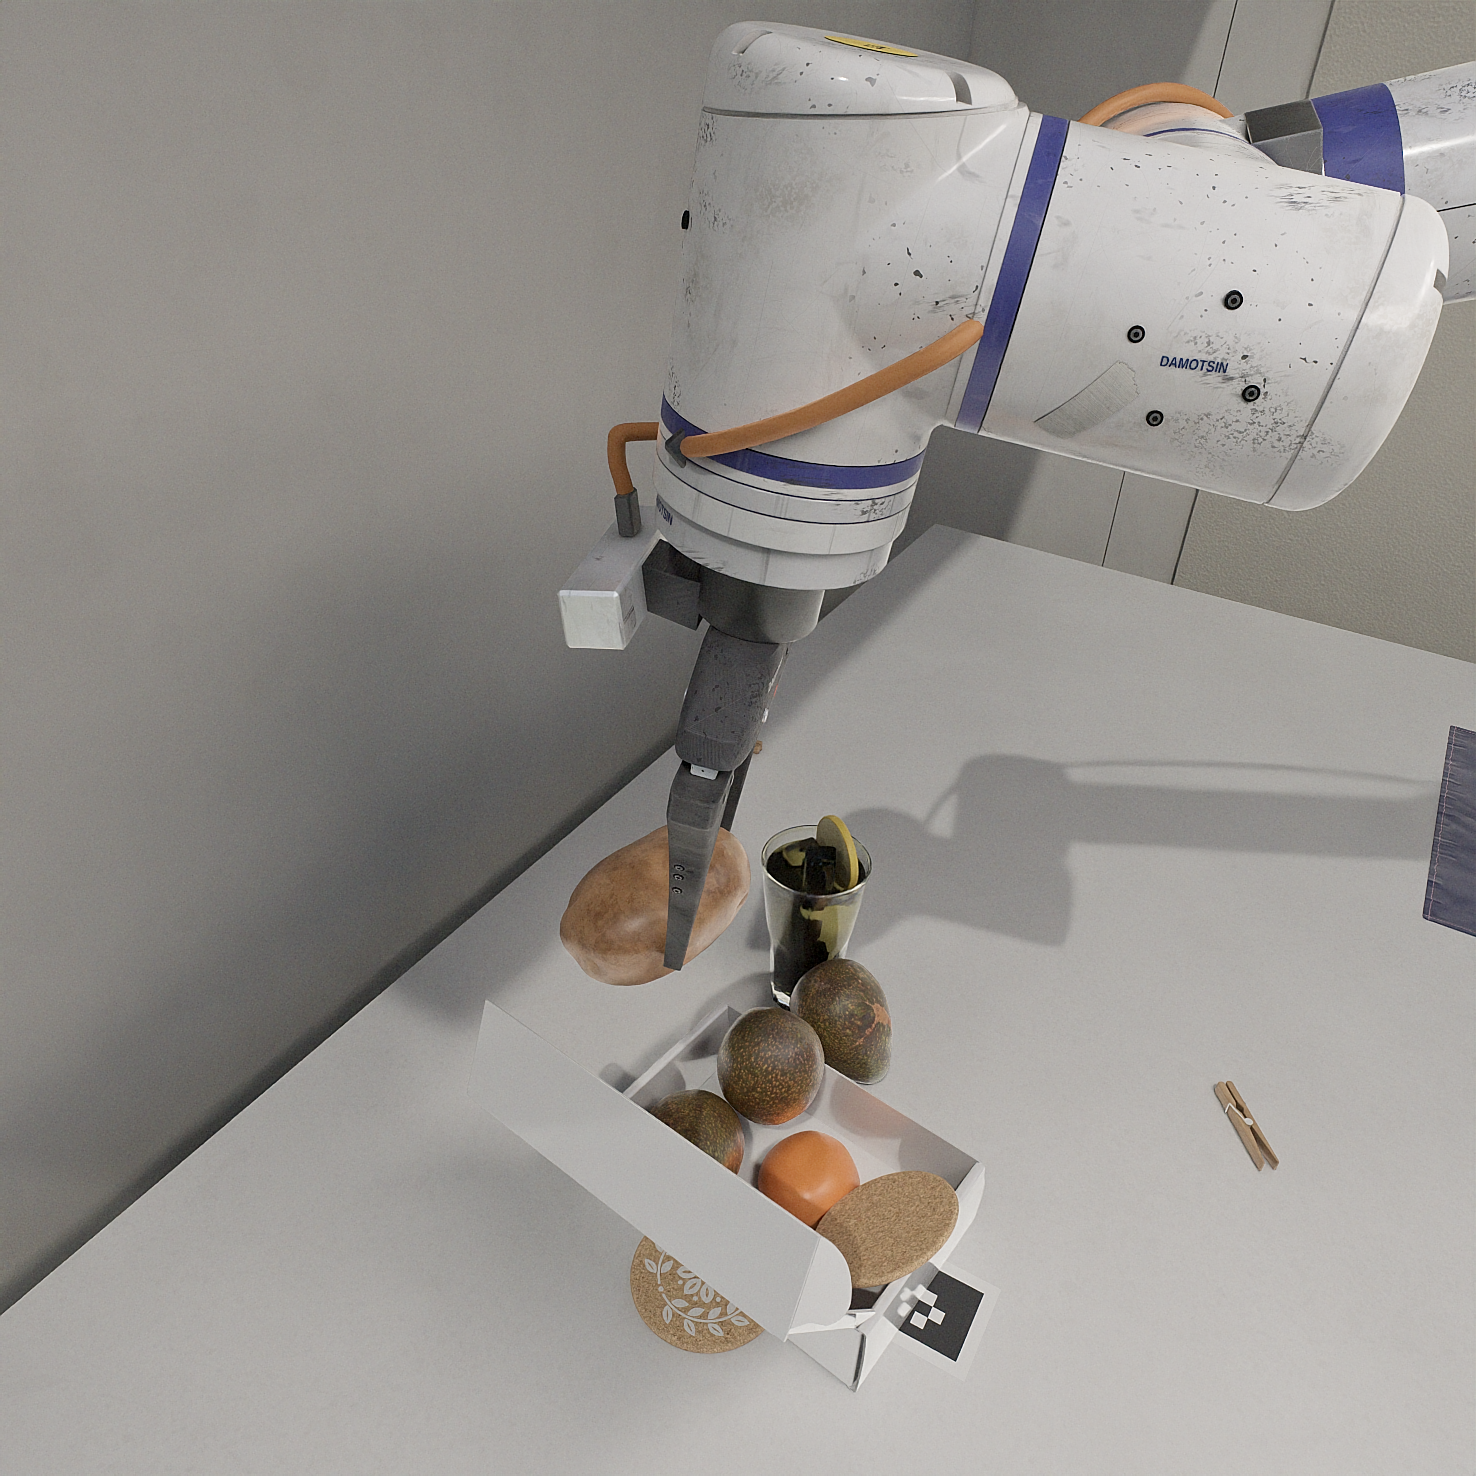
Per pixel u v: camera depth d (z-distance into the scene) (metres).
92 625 0.741
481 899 1.238
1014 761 1.243
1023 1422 0.677
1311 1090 0.889
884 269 0.348
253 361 0.784
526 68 0.919
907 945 1.003
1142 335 0.341
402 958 1.146
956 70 0.341
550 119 0.960
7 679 0.703
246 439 0.798
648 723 1.445
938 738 1.274
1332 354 0.333
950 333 0.349
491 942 0.985
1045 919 1.037
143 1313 0.709
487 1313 0.718
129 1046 0.876
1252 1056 0.915
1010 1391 0.691
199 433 0.765
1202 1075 0.897
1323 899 1.075
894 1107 0.785
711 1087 0.866
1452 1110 0.878
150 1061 0.900
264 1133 0.819
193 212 0.713
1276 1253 0.773
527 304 1.007
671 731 1.507
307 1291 0.725
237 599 0.834
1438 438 1.563
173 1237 0.751
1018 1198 0.800
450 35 0.843
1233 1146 0.843
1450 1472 0.663
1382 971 1.000
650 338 1.186
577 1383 0.685
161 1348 0.692
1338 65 1.430
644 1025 0.916
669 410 0.410
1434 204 0.420
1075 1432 0.673
